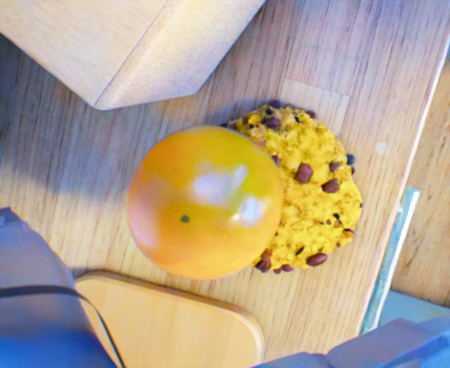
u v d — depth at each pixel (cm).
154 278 34.0
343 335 33.3
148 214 23.5
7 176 34.1
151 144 32.8
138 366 33.7
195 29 23.5
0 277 9.0
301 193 30.8
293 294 33.2
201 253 23.5
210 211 23.1
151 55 21.2
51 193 33.9
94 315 33.5
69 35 21.1
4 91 33.2
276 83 31.4
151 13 20.6
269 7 30.8
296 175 30.5
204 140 24.7
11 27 21.3
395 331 11.8
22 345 7.6
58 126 33.2
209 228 23.2
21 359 7.4
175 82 26.4
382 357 10.6
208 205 23.1
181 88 28.1
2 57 32.9
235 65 31.5
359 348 11.1
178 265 24.1
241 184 23.9
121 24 20.8
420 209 124.2
